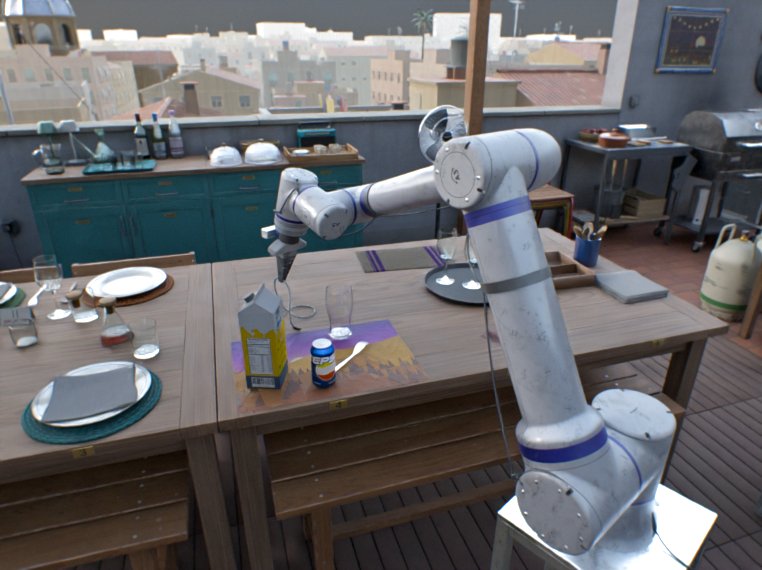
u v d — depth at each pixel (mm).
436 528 1868
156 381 1383
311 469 1513
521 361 905
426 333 1635
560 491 879
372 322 1697
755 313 3014
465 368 1458
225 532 1446
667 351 1747
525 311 884
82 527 1320
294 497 1418
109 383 1347
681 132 4356
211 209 3355
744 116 4085
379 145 4001
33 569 1218
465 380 1434
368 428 1678
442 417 1735
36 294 1854
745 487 2035
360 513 1923
